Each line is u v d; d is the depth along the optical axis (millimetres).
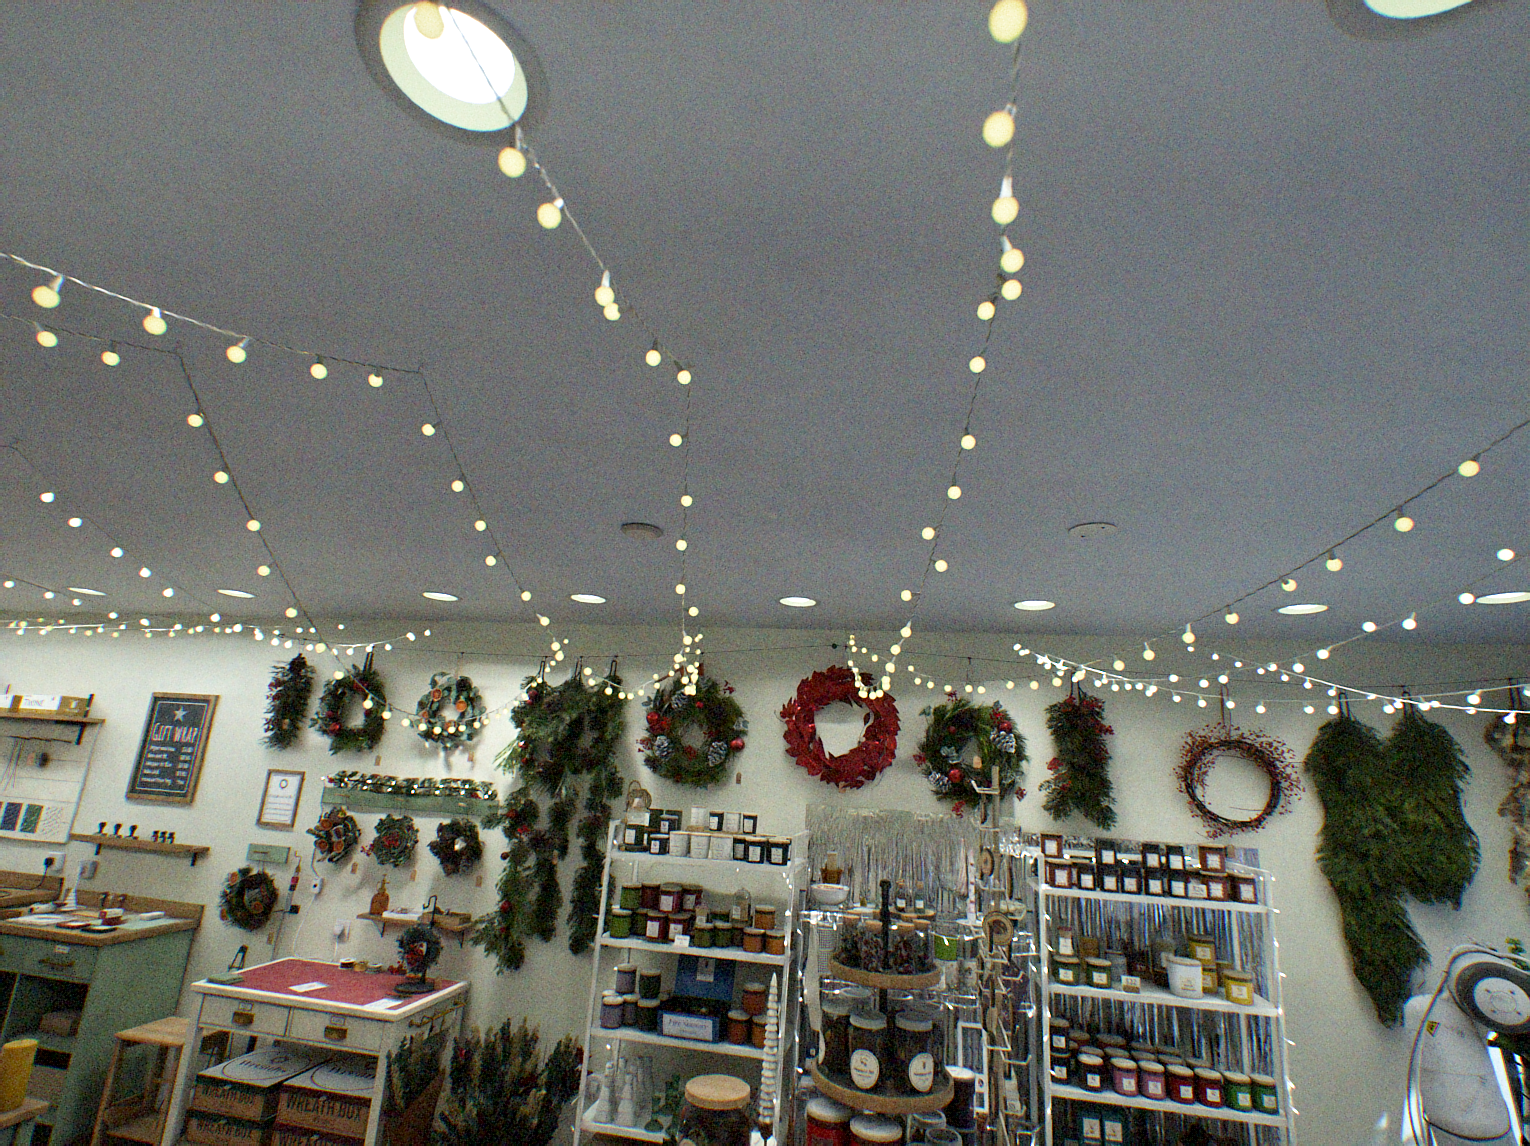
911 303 1109
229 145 893
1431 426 1361
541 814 3589
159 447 1839
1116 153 827
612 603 3278
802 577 2659
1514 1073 2474
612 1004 2900
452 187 938
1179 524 1923
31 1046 1901
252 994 3064
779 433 1556
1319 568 2201
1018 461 1616
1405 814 2805
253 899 3645
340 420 1625
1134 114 779
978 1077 2649
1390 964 2723
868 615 3195
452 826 3582
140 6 728
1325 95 743
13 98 843
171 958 3648
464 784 3656
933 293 1083
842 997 1735
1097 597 2676
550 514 2155
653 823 3213
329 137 873
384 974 3437
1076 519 1934
